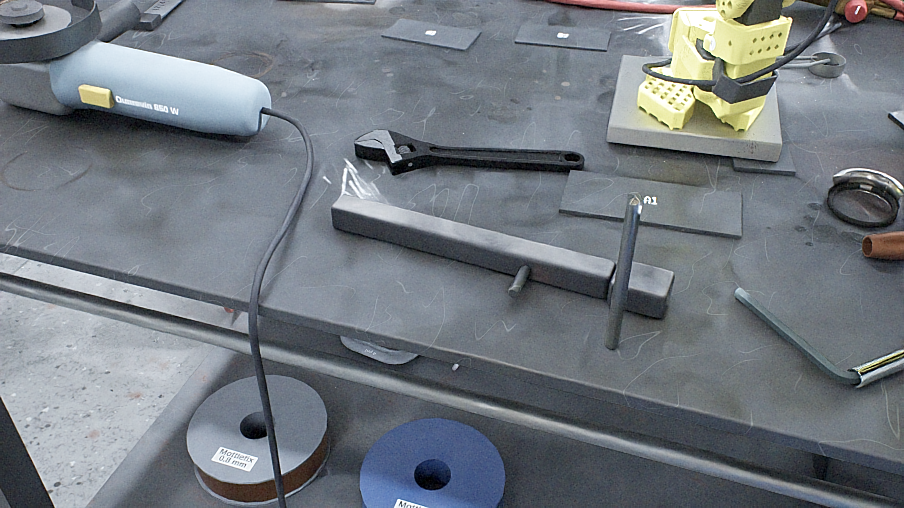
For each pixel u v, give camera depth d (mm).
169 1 1001
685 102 734
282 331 1459
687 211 669
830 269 618
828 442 494
